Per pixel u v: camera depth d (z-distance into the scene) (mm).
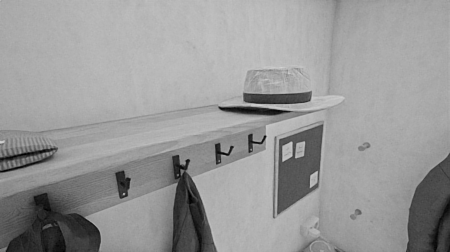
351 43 1069
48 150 278
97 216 555
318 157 1221
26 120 440
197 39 647
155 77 588
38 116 450
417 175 971
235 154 798
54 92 459
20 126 436
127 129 430
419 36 886
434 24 851
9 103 421
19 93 427
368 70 1035
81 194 505
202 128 405
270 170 984
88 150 311
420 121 929
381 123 1035
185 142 360
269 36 835
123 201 570
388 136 1023
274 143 968
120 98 542
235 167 839
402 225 1052
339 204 1271
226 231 870
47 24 436
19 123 434
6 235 437
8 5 401
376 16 977
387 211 1087
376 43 993
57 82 460
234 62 749
